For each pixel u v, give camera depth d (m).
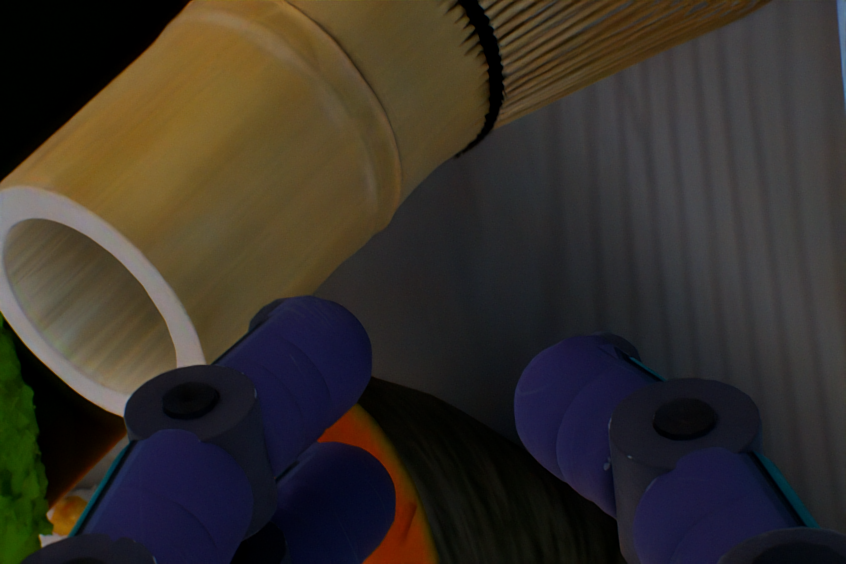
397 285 0.401
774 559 0.171
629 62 0.286
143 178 0.231
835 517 0.373
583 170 0.356
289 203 0.239
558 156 0.357
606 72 0.282
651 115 0.340
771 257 0.344
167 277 0.228
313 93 0.243
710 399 0.191
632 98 0.340
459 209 0.379
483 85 0.260
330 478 0.203
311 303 0.197
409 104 0.251
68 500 0.505
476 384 0.406
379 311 0.408
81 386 0.250
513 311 0.387
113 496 0.178
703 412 0.188
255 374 0.190
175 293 0.228
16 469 0.299
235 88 0.240
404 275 0.398
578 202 0.361
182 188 0.232
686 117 0.336
